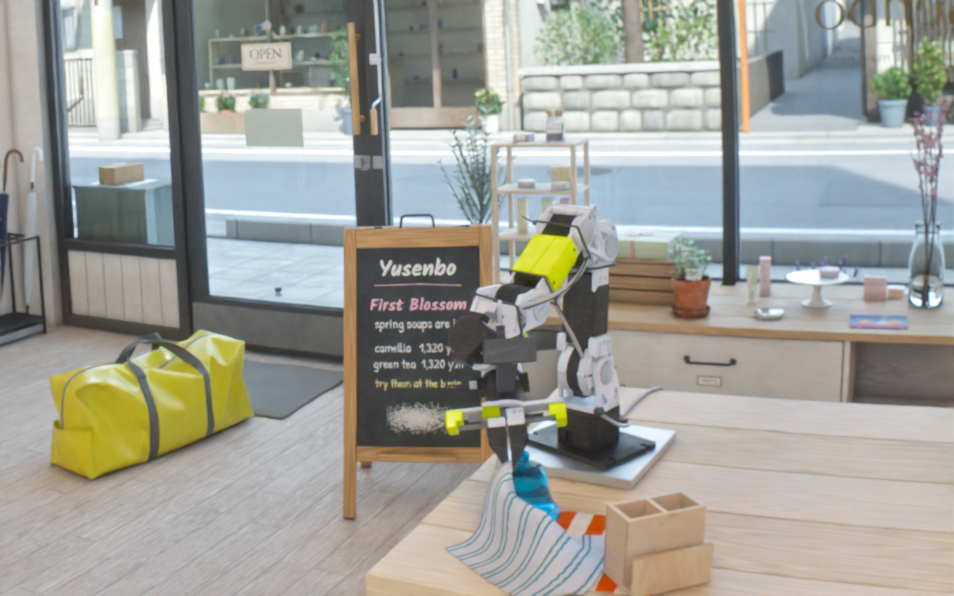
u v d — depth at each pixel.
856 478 1.405
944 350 3.211
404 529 3.010
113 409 3.633
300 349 4.842
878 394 3.345
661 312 3.441
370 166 4.583
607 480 1.517
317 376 4.516
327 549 2.926
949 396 3.197
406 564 1.349
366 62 4.573
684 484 1.487
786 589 1.143
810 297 3.392
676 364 3.297
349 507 3.110
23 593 2.754
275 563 2.864
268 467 3.572
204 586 2.756
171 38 5.162
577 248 1.576
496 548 1.343
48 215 5.610
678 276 3.364
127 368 3.734
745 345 3.164
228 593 2.709
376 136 4.561
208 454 3.727
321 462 3.581
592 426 1.601
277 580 2.763
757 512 1.358
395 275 3.214
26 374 4.794
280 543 2.987
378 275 3.228
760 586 1.162
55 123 5.618
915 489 1.332
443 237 3.189
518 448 1.399
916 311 3.063
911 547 1.178
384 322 3.196
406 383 3.142
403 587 1.305
